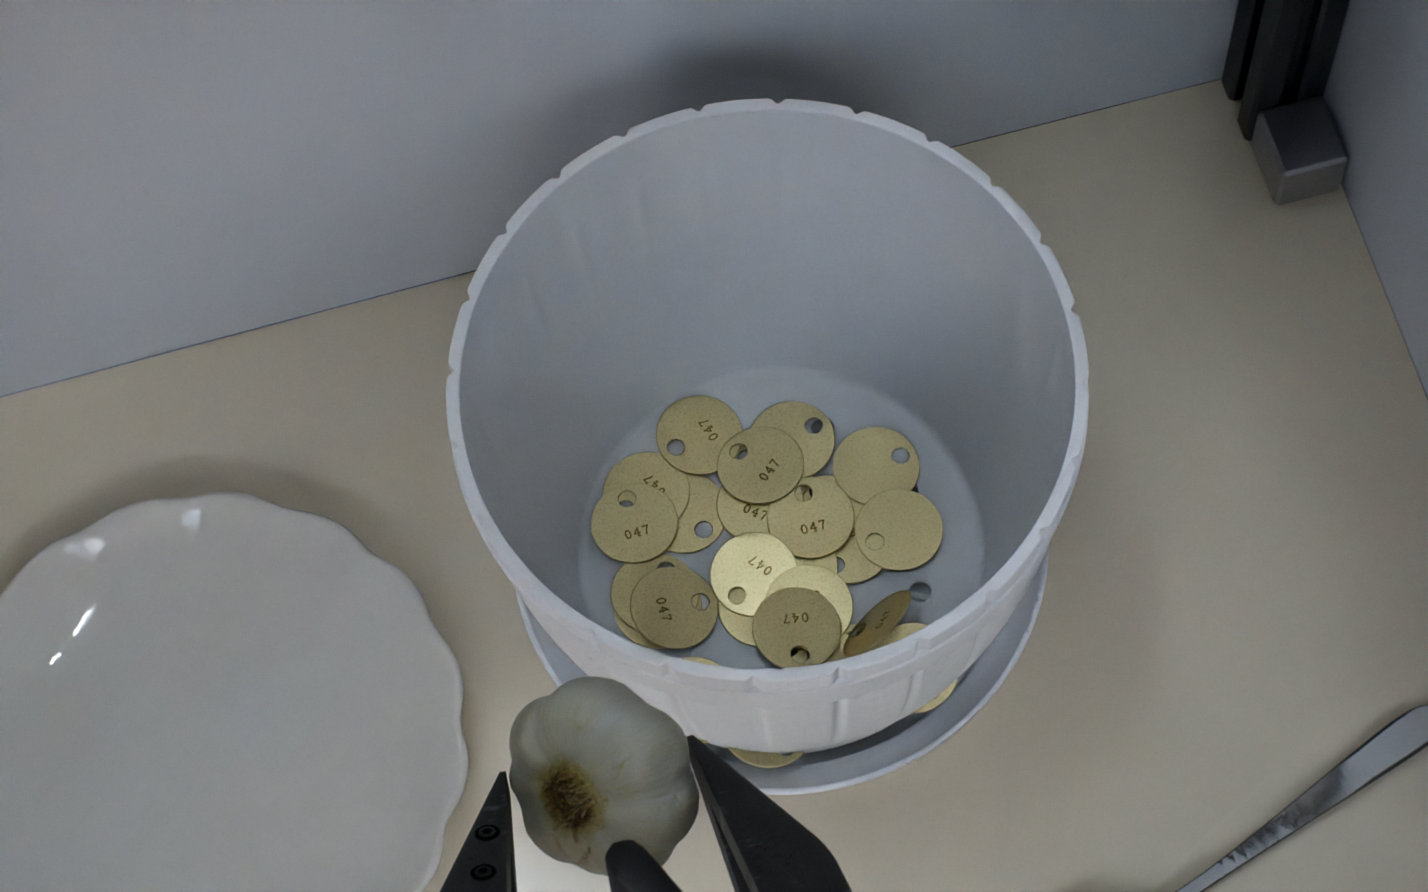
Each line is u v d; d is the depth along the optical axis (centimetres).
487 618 105.5
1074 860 101.0
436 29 94.7
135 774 102.4
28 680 103.8
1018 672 103.8
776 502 105.3
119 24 89.4
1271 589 104.5
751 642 103.7
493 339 94.9
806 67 103.5
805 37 101.5
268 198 101.8
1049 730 102.9
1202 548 105.3
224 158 98.5
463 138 101.6
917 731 101.2
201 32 91.1
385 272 109.2
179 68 92.6
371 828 101.1
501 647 105.1
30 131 93.6
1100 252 110.1
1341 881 100.2
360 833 101.1
